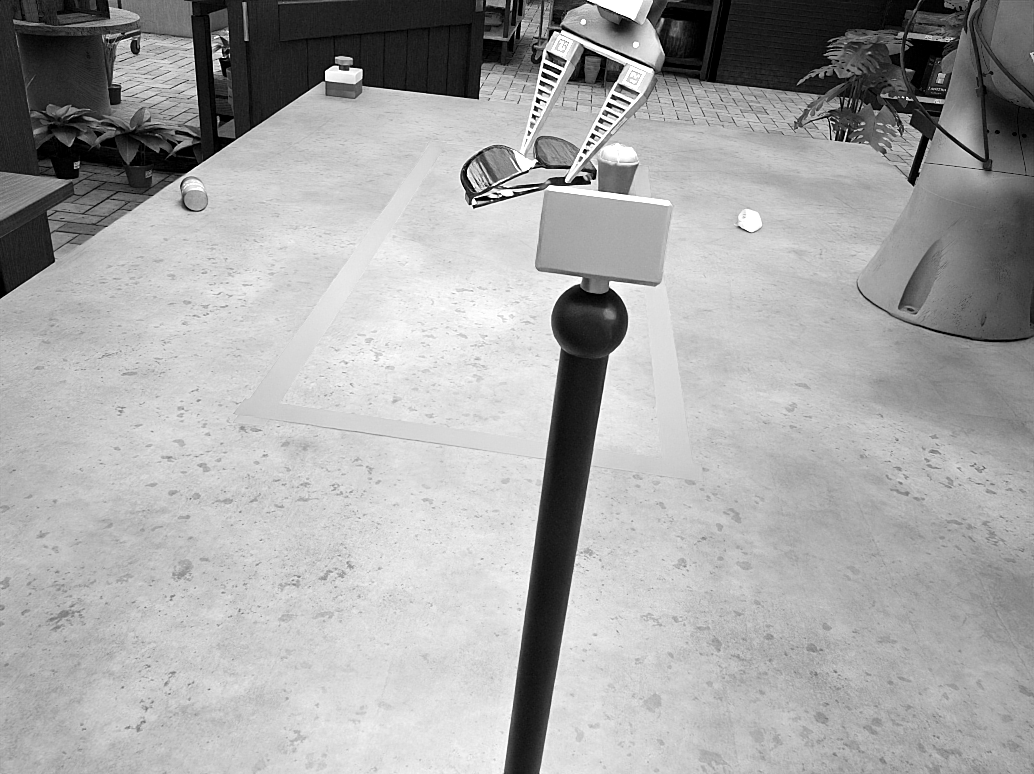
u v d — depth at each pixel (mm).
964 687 613
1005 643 655
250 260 1140
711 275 1248
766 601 671
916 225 1163
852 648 636
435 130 1807
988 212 1095
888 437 902
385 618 618
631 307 1125
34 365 867
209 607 612
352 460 779
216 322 982
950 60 4507
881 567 719
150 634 586
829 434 896
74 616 593
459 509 733
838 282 1271
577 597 655
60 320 952
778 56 7631
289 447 787
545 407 889
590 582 670
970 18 1055
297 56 2629
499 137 1807
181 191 1289
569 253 290
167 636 586
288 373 899
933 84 7279
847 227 1502
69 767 497
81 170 4148
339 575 651
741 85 7777
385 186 1458
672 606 656
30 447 751
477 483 767
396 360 945
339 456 782
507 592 653
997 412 971
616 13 856
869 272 1236
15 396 816
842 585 695
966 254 1119
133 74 5955
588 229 288
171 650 576
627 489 780
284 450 782
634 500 767
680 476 805
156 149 3837
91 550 650
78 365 875
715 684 595
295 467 762
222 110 4780
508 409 879
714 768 537
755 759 545
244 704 545
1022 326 1143
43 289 1012
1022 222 1095
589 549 704
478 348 987
